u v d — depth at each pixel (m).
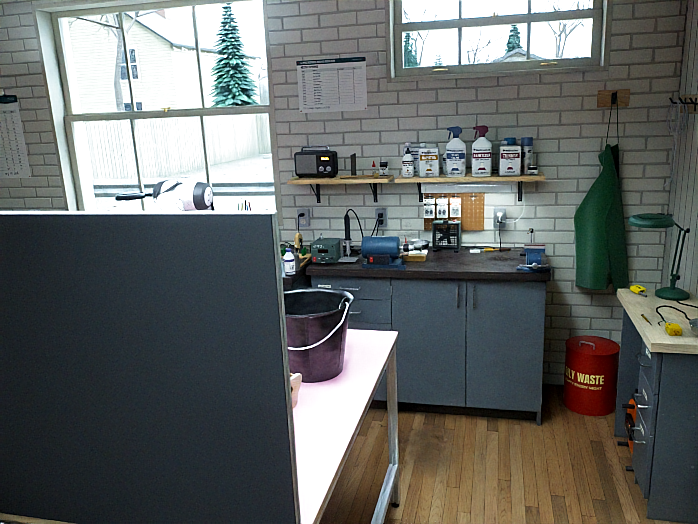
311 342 2.012
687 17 3.039
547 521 2.544
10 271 1.266
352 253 3.585
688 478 2.445
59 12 3.999
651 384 2.424
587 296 3.548
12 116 4.126
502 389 3.257
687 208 2.983
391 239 3.217
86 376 1.291
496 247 3.568
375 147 3.608
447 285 3.177
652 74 3.169
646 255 3.410
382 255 3.207
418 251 3.509
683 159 3.062
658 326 2.476
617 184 3.264
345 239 3.360
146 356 1.239
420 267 3.216
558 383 3.728
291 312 2.228
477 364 3.253
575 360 3.338
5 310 1.296
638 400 2.636
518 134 3.401
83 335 1.264
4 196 4.317
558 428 3.248
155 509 1.343
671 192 3.261
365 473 2.932
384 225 3.672
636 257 3.429
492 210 3.544
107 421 1.309
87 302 1.239
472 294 3.158
